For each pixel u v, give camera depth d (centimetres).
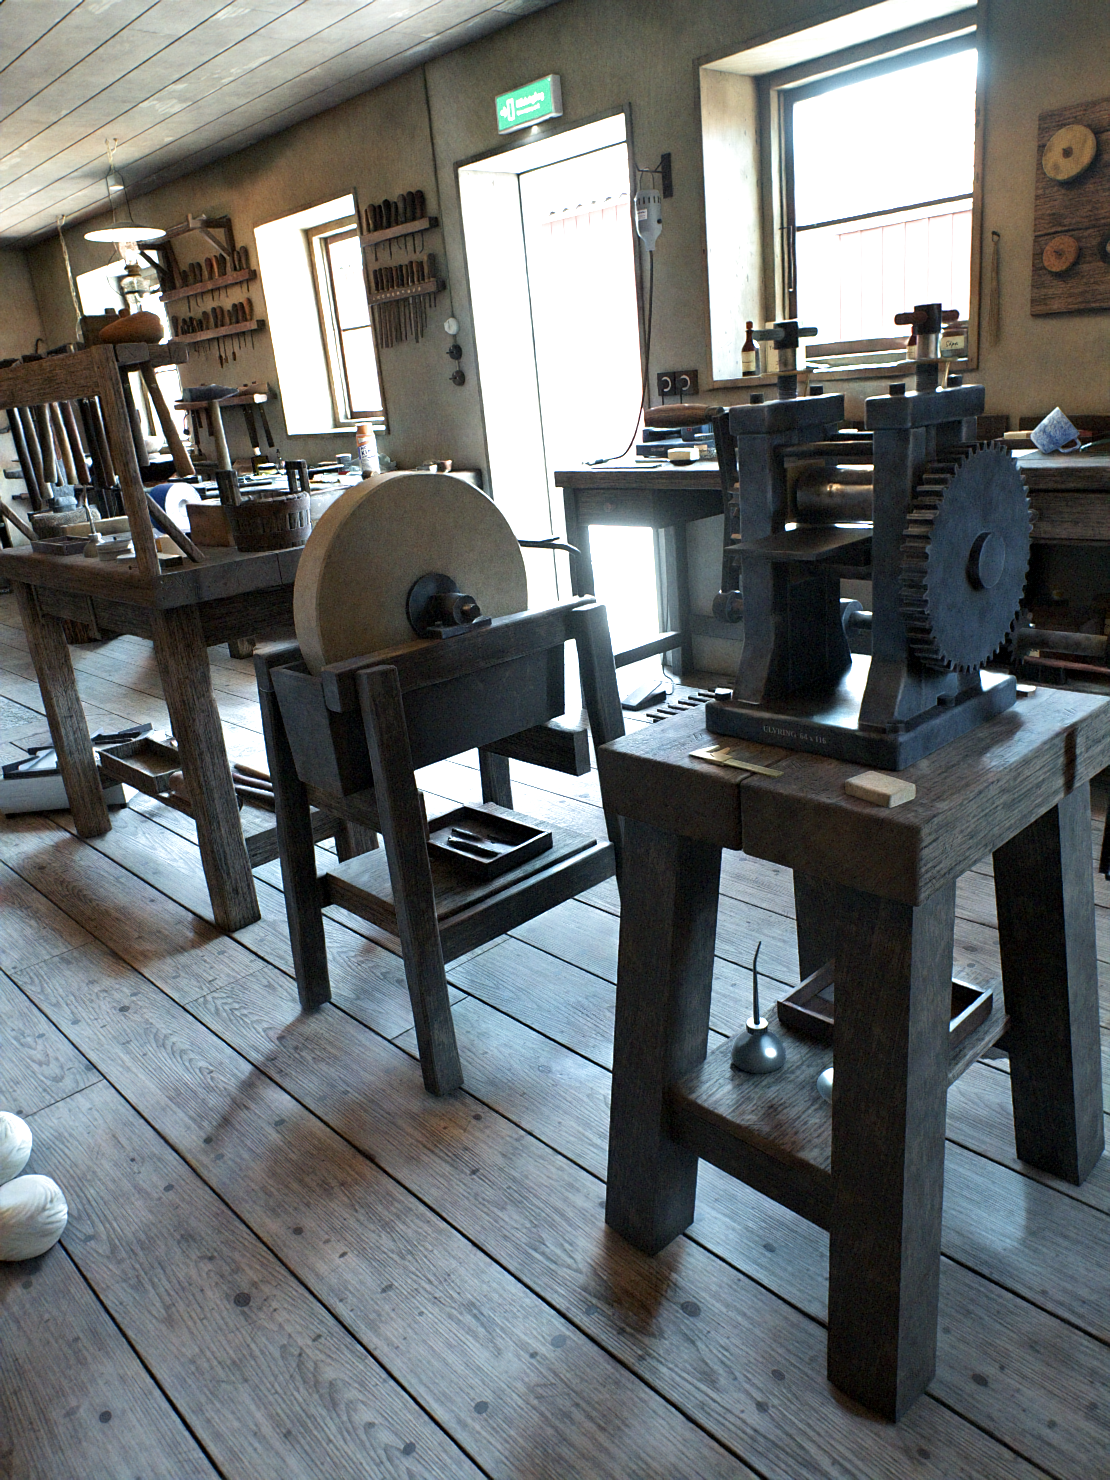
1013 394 308.5
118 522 309.5
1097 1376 124.4
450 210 456.6
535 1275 146.1
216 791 241.3
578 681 428.7
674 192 372.6
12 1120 175.2
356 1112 183.0
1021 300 299.7
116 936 254.1
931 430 114.7
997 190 296.2
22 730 436.5
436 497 184.6
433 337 488.2
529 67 403.6
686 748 129.4
